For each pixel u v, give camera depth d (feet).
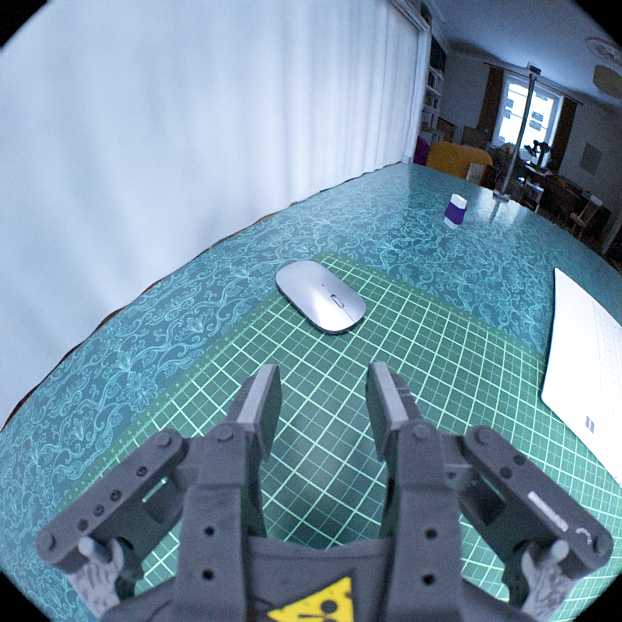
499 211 1.578
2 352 0.353
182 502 0.165
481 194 1.850
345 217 1.260
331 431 0.519
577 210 8.591
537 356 0.620
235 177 0.977
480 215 1.443
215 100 0.675
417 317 0.756
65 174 0.391
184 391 0.577
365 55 1.043
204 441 0.181
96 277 0.663
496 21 2.477
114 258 0.688
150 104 0.492
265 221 1.232
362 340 0.697
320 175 1.473
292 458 0.475
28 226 0.358
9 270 0.338
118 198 0.609
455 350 0.662
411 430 0.185
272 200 1.249
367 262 0.974
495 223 1.377
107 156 0.493
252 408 0.232
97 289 0.691
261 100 0.822
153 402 0.546
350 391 0.589
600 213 6.711
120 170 0.557
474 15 2.809
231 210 1.070
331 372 0.627
